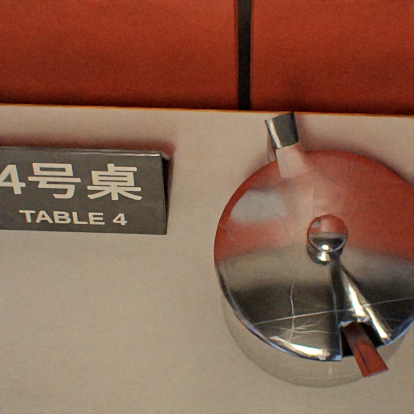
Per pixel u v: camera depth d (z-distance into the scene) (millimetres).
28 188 565
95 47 619
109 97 676
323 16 578
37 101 686
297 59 622
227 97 670
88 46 618
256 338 513
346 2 564
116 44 615
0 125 612
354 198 513
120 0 571
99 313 575
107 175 555
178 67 637
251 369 564
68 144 607
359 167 522
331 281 499
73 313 576
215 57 624
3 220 585
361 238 505
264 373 563
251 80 651
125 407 559
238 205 517
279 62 626
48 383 564
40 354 569
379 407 556
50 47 621
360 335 500
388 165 599
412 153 601
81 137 608
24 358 568
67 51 624
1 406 561
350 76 638
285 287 500
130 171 552
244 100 679
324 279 500
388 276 501
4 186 565
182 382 563
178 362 566
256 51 616
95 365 566
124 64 636
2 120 613
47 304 578
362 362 487
